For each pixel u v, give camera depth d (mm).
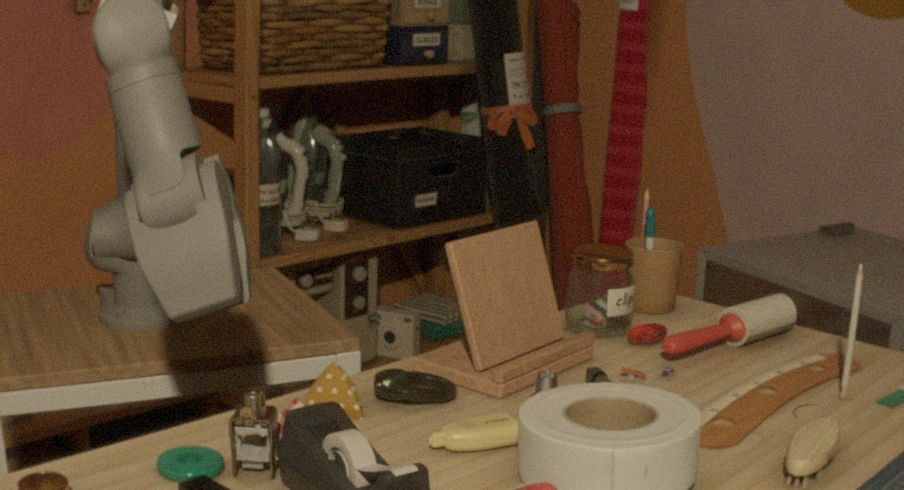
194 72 2315
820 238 2074
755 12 2500
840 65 2368
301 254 2362
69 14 2210
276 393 1536
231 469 914
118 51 852
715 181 2658
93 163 2331
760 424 1040
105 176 2360
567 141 2699
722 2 2559
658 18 2696
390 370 1075
